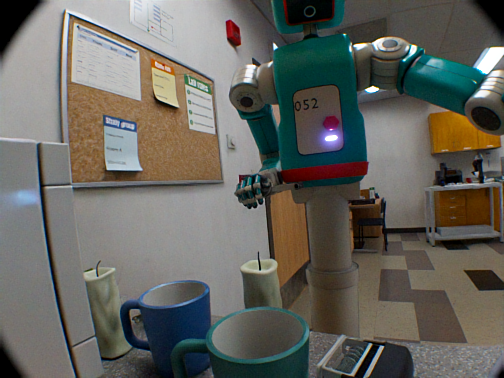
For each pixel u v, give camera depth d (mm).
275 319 233
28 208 208
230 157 1579
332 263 535
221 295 1412
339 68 467
